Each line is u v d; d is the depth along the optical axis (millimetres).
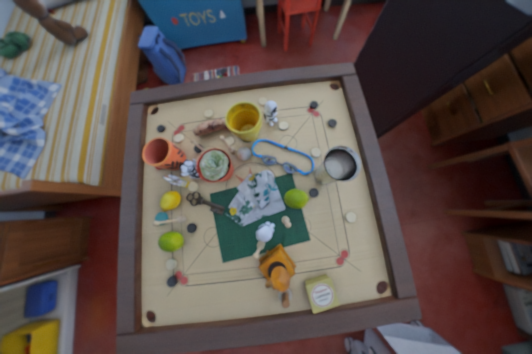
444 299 940
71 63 810
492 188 1077
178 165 432
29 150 695
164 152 449
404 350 651
